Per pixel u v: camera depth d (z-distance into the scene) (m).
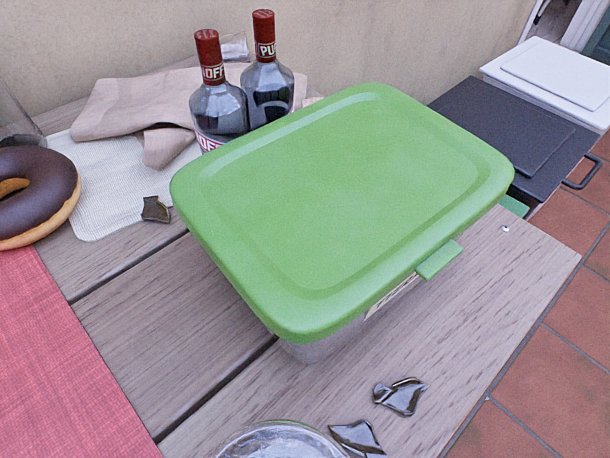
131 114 0.380
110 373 0.254
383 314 0.288
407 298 0.297
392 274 0.193
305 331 0.174
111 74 0.462
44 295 0.288
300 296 0.185
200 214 0.214
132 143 0.396
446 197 0.231
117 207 0.343
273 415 0.243
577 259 0.325
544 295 0.302
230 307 0.288
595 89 1.002
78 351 0.263
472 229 0.341
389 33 0.807
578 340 1.123
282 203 0.225
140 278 0.301
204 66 0.238
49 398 0.244
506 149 0.841
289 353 0.255
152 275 0.303
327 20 0.659
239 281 0.189
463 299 0.298
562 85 1.009
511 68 1.056
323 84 0.753
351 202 0.226
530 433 0.968
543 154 0.834
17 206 0.292
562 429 0.974
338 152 0.253
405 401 0.249
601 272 1.272
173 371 0.258
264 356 0.266
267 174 0.239
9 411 0.239
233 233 0.207
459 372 0.263
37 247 0.317
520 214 0.738
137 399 0.246
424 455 0.232
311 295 0.186
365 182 0.237
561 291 1.225
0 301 0.284
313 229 0.213
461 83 1.020
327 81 0.756
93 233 0.324
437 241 0.207
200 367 0.260
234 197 0.226
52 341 0.267
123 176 0.367
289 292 0.185
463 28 1.026
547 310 1.182
